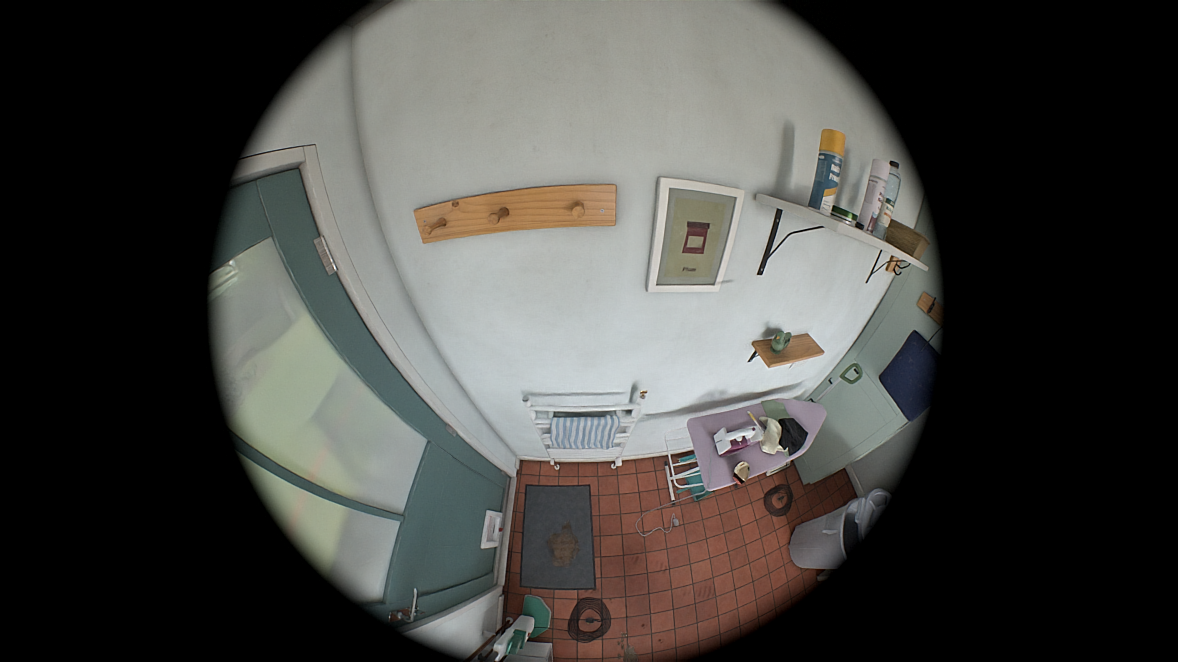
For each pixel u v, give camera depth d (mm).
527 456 1434
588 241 478
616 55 239
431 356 665
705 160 354
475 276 531
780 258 473
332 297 313
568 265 514
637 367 742
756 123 281
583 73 266
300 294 233
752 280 523
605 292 558
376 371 437
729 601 403
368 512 265
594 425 842
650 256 493
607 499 1200
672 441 1265
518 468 1400
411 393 567
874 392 524
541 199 404
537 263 511
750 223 425
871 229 238
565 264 513
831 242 414
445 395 720
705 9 138
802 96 201
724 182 376
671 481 1249
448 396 739
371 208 384
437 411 676
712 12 138
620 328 632
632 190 407
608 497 1212
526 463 1445
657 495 1179
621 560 826
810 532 465
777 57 162
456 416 772
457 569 466
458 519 628
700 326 628
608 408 769
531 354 703
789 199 370
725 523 886
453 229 434
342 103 191
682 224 434
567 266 516
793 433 643
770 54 164
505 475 1232
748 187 374
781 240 440
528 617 451
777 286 530
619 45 225
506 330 641
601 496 1222
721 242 452
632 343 669
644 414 972
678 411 974
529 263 511
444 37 185
